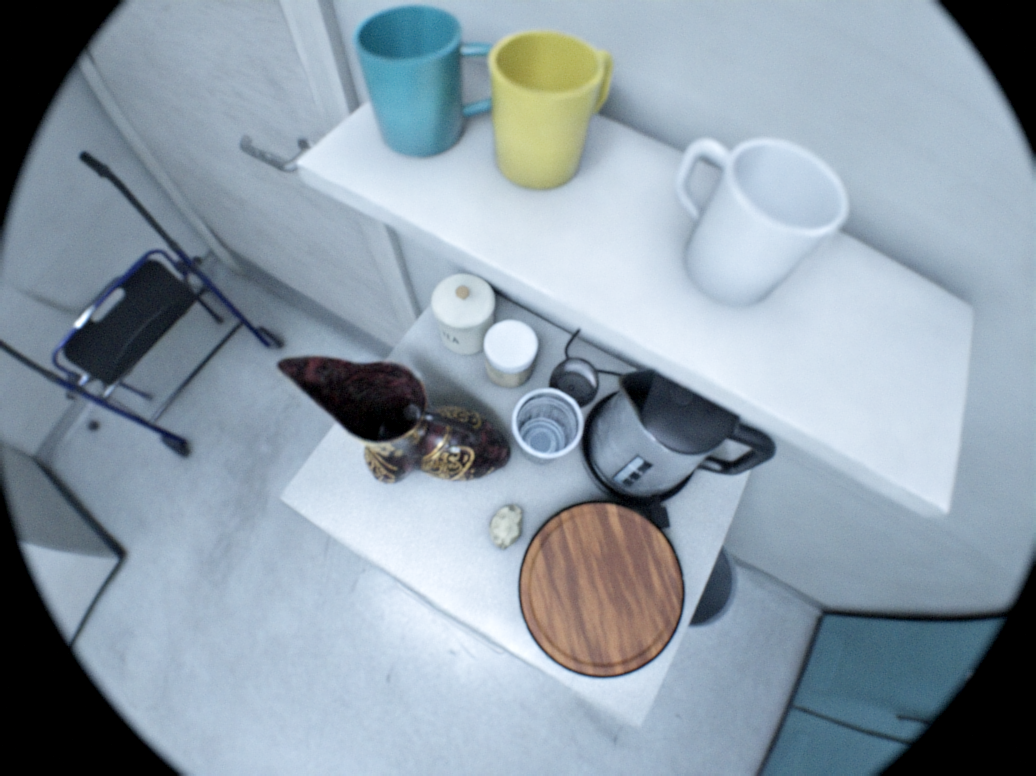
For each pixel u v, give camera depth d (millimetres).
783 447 771
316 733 1238
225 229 1483
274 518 1484
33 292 1205
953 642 859
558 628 545
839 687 1129
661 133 432
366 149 398
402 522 669
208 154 1039
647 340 337
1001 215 310
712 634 1419
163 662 1270
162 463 1526
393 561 646
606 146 416
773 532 1112
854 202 381
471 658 1358
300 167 390
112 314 1087
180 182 1338
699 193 399
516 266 357
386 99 341
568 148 352
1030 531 562
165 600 1349
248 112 784
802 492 864
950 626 898
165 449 1546
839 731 1024
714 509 702
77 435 1536
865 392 331
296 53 590
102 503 1450
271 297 1817
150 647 1283
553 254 363
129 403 1602
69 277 1308
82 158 927
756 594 1474
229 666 1291
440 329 742
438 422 548
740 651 1400
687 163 334
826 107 333
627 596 564
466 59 474
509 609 630
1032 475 486
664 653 617
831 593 1267
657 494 667
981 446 510
